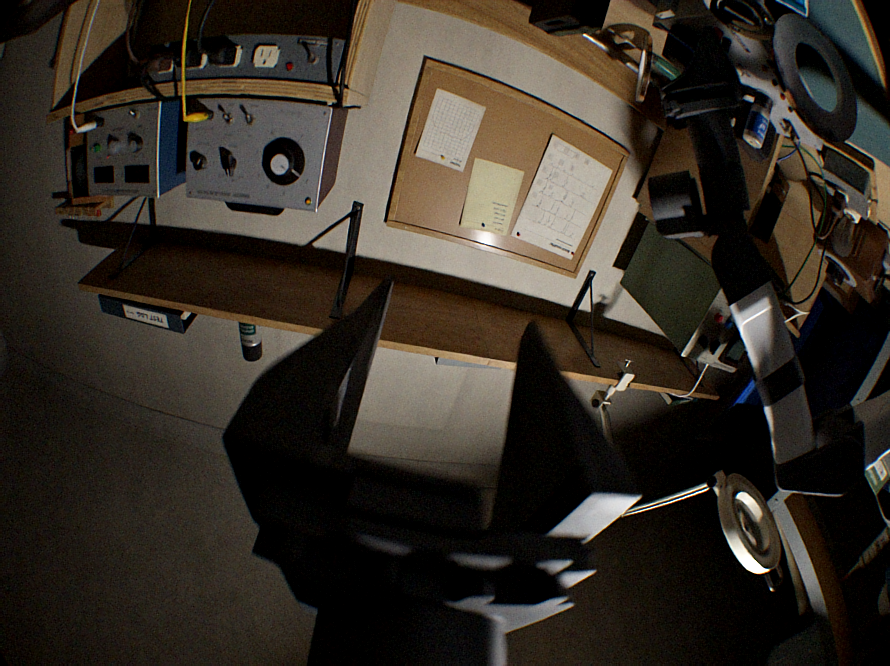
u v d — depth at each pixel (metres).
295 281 0.695
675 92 0.217
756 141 0.258
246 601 0.724
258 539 0.055
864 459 0.103
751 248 0.214
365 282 0.780
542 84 0.579
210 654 0.531
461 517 0.061
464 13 0.456
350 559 0.060
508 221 0.760
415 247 0.788
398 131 0.622
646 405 1.323
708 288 0.534
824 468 0.146
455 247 0.800
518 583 0.065
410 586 0.059
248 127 0.350
